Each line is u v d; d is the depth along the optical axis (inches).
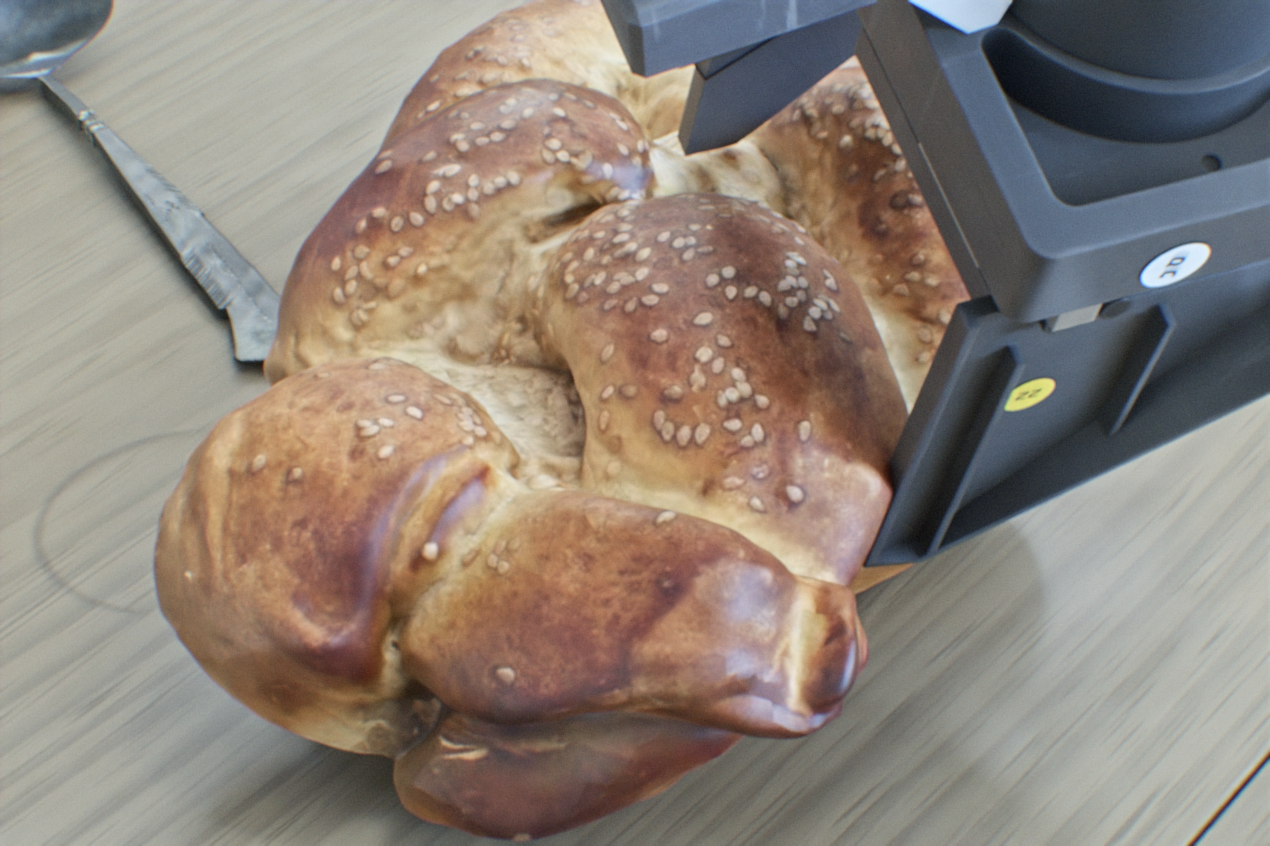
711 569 18.33
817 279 19.91
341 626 18.77
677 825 19.50
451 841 19.45
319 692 18.96
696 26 15.92
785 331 19.48
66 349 24.44
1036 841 19.23
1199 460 22.57
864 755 19.99
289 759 20.17
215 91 27.97
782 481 19.07
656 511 18.60
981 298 17.91
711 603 18.30
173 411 23.63
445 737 18.98
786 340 19.44
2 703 20.75
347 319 20.69
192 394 23.82
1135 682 20.49
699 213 20.13
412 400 19.23
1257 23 17.24
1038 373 18.90
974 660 20.76
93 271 25.42
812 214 21.75
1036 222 16.98
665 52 16.03
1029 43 17.55
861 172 21.42
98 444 23.30
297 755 20.20
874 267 21.23
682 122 21.75
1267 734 19.98
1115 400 19.58
